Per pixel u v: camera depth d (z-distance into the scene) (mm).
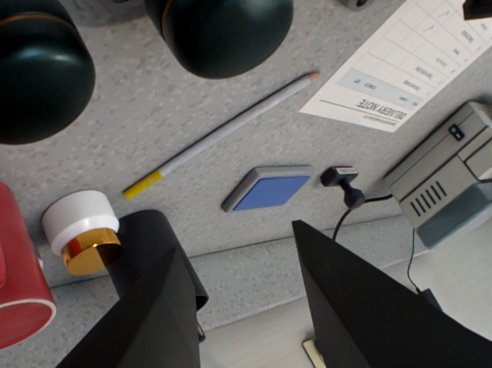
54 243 371
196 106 350
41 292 289
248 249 709
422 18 368
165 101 327
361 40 364
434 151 654
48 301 294
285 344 715
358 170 652
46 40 168
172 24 193
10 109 181
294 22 309
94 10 225
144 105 320
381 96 475
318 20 318
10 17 167
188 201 490
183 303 74
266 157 485
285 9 198
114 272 450
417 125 600
